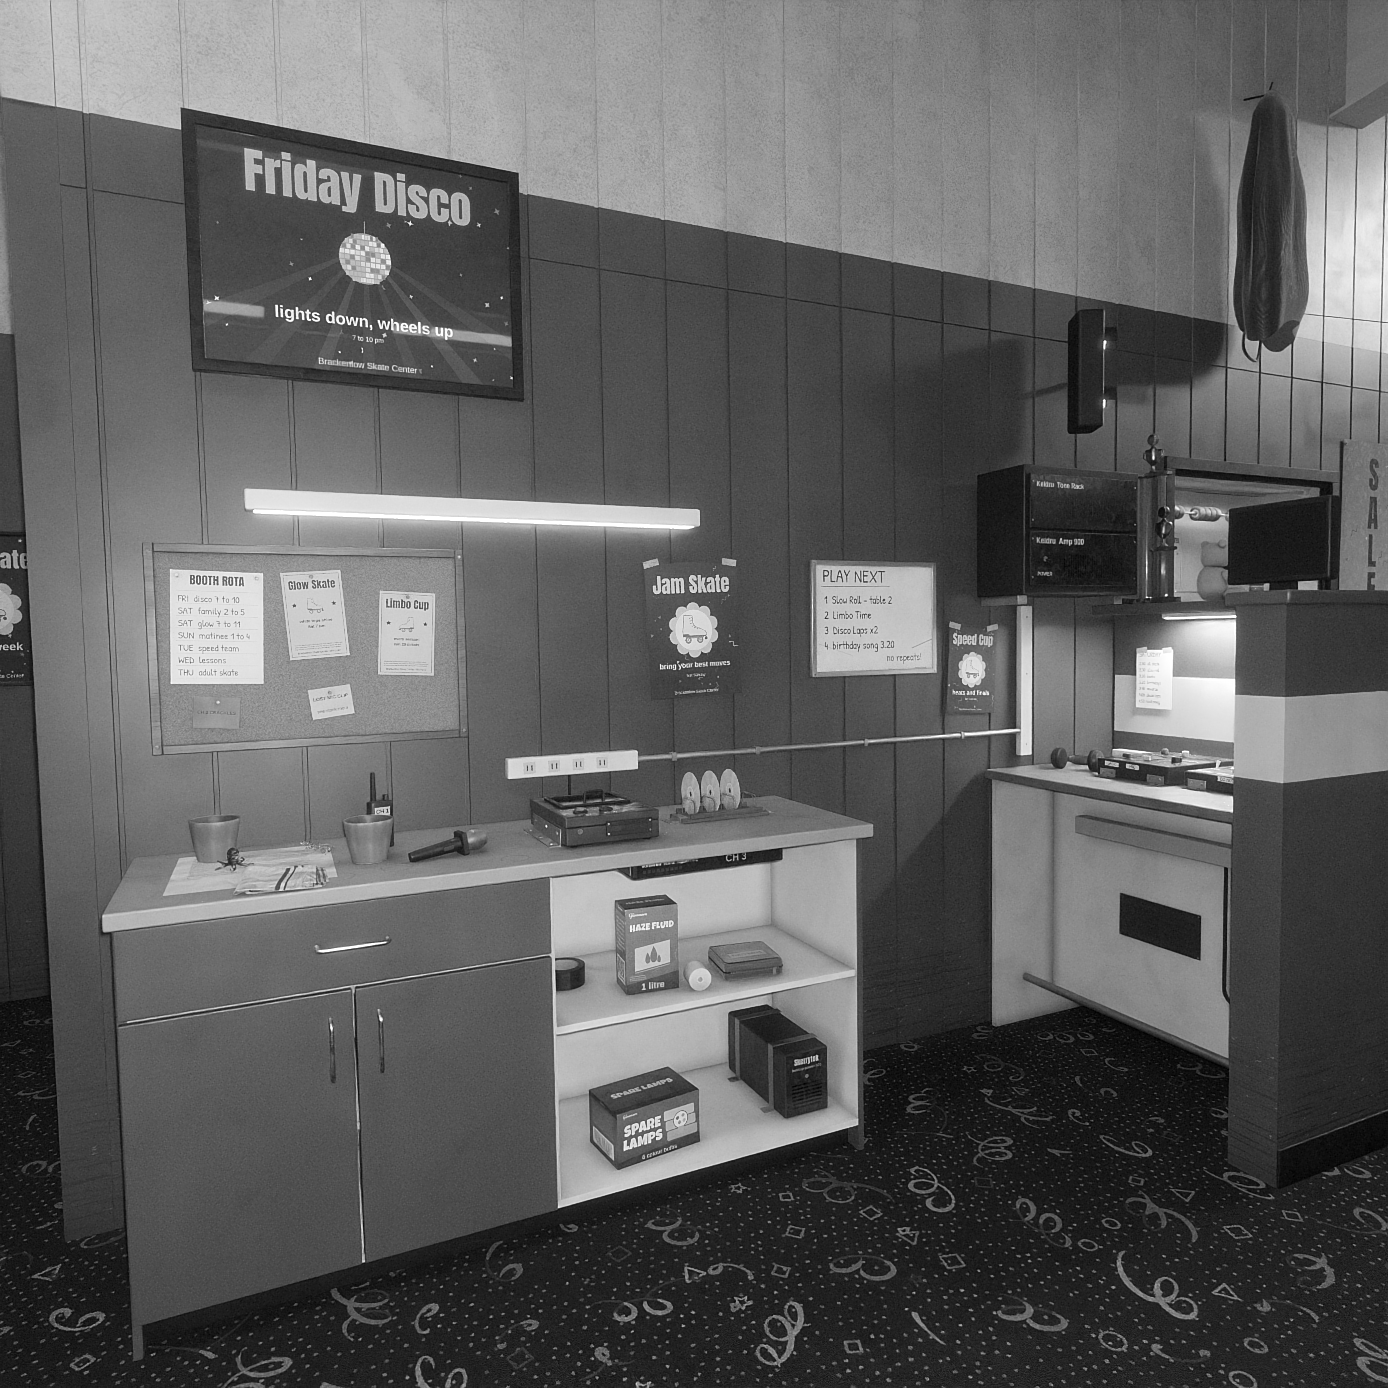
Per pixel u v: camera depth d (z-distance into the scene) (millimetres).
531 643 2639
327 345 2368
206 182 2242
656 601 2776
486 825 2560
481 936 2090
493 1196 2127
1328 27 3958
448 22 2474
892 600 3120
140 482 2227
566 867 2145
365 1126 2003
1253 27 3765
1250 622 2373
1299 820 2345
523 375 2571
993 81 3232
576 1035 2711
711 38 2788
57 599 2173
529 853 2217
